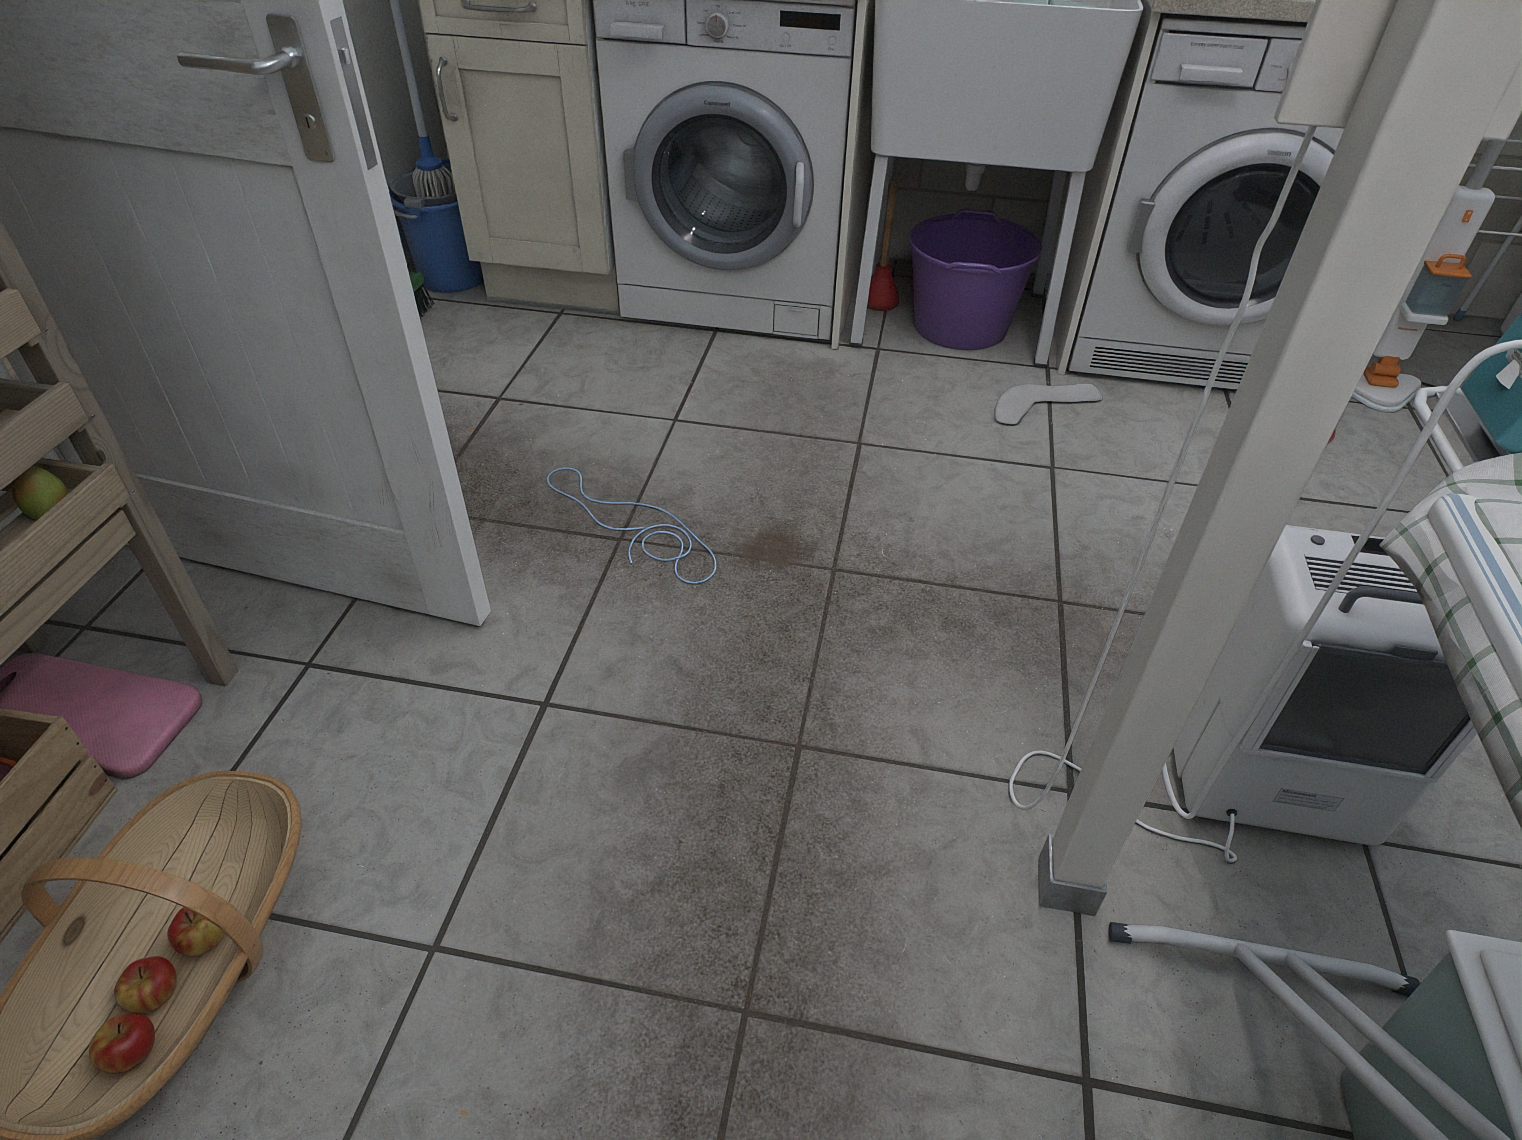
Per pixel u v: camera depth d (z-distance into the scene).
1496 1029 0.989
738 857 1.499
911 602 1.918
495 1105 1.233
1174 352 2.463
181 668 1.760
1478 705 0.672
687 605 1.904
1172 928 1.386
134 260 1.477
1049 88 2.118
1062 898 1.421
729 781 1.598
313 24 1.143
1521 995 1.004
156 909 1.380
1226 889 1.475
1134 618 1.902
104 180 1.392
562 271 2.706
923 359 2.618
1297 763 1.406
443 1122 1.218
